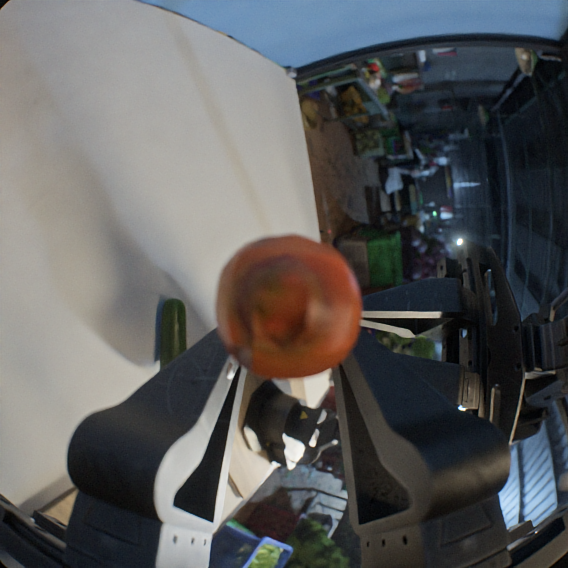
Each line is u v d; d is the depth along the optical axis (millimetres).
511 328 112
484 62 1607
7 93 124
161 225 380
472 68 1827
